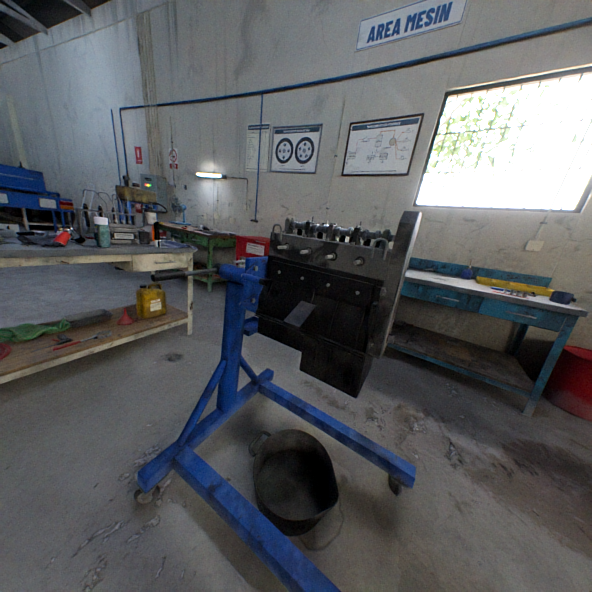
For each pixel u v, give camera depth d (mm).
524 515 1185
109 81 4876
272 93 3191
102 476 1092
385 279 680
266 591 835
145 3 4039
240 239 3124
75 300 2706
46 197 4815
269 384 1476
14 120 7192
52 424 1300
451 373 2237
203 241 3349
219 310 2893
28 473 1087
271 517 945
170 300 3011
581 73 1955
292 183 3255
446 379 2130
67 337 1654
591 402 1881
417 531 1046
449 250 2479
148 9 4002
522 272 2247
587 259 2057
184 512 997
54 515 964
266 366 1929
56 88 5892
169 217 4758
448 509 1145
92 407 1412
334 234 803
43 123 6545
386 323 697
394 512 1094
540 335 2267
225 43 3427
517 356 2371
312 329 782
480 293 1828
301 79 2970
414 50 2389
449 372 2248
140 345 2020
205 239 3321
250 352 2094
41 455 1157
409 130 2485
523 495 1273
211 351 2041
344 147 2834
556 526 1168
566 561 1051
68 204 5056
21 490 1030
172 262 1897
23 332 1638
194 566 868
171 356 1918
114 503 1007
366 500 1117
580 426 1840
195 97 3868
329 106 2851
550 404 2033
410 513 1101
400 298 2790
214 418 1201
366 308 711
